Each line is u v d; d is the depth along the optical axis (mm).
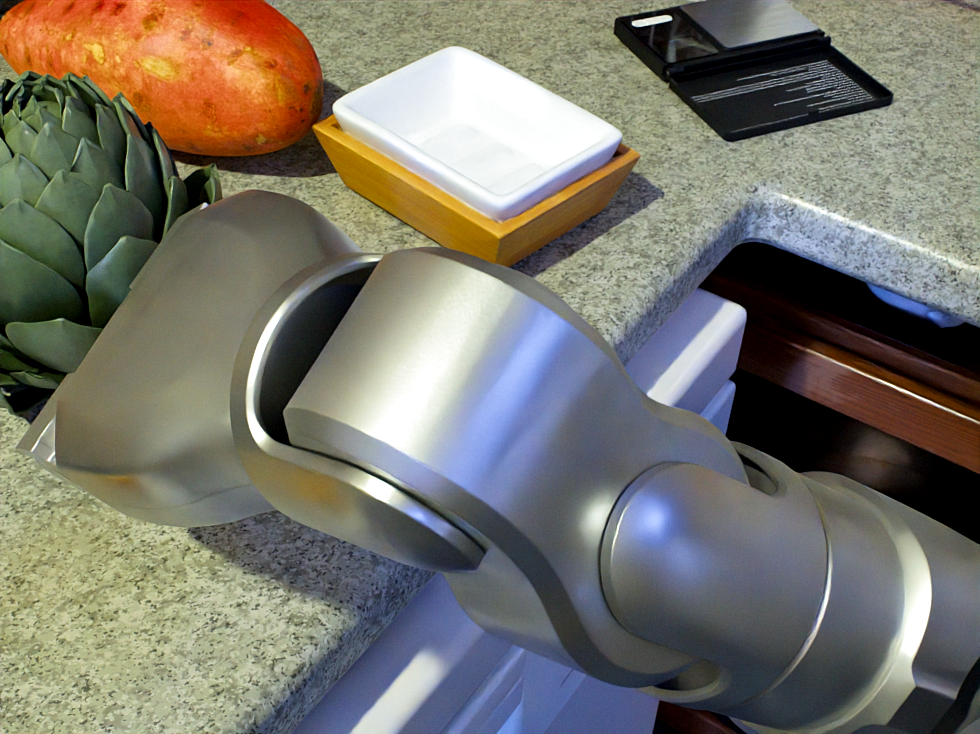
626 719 851
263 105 608
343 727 489
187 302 306
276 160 669
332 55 750
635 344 605
